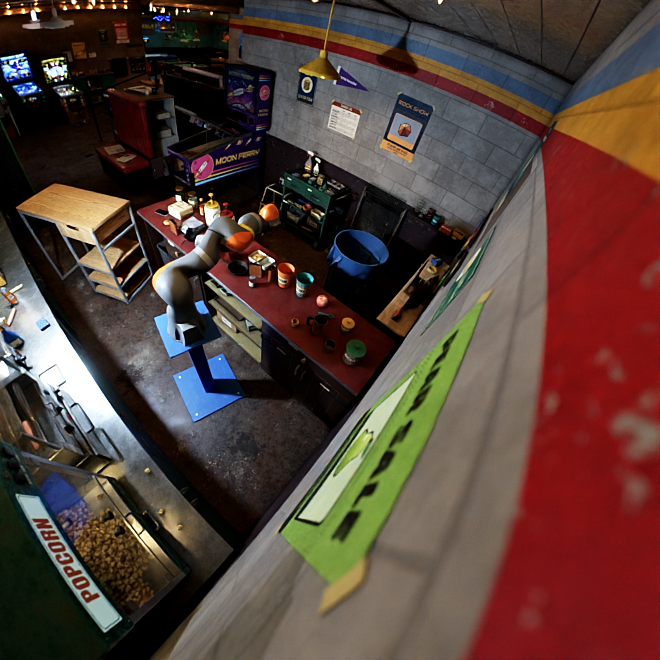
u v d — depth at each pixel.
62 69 4.832
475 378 0.221
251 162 3.763
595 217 0.171
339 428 1.443
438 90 2.140
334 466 0.595
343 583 0.154
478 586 0.075
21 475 0.477
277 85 3.062
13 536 0.364
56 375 1.264
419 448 0.224
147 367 2.305
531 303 0.206
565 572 0.053
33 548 0.366
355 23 2.132
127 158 3.624
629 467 0.056
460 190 2.586
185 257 1.276
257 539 0.861
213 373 2.405
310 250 3.785
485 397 0.179
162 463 1.435
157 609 0.821
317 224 3.740
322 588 0.176
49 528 0.443
